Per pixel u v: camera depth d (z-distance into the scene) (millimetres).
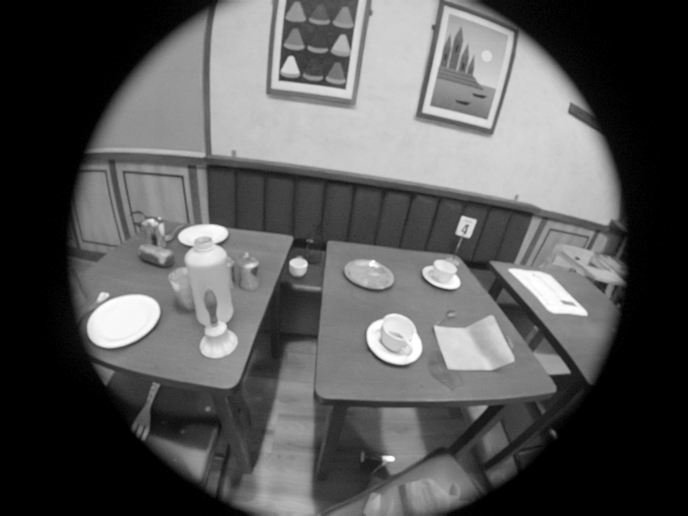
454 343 639
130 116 1262
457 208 1539
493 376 562
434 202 1521
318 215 1531
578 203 1615
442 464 606
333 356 559
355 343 602
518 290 939
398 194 1495
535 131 1383
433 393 507
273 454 926
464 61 1198
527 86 1257
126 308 557
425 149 1443
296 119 1350
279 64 1199
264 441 966
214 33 1107
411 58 1208
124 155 1369
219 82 1236
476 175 1522
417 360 582
